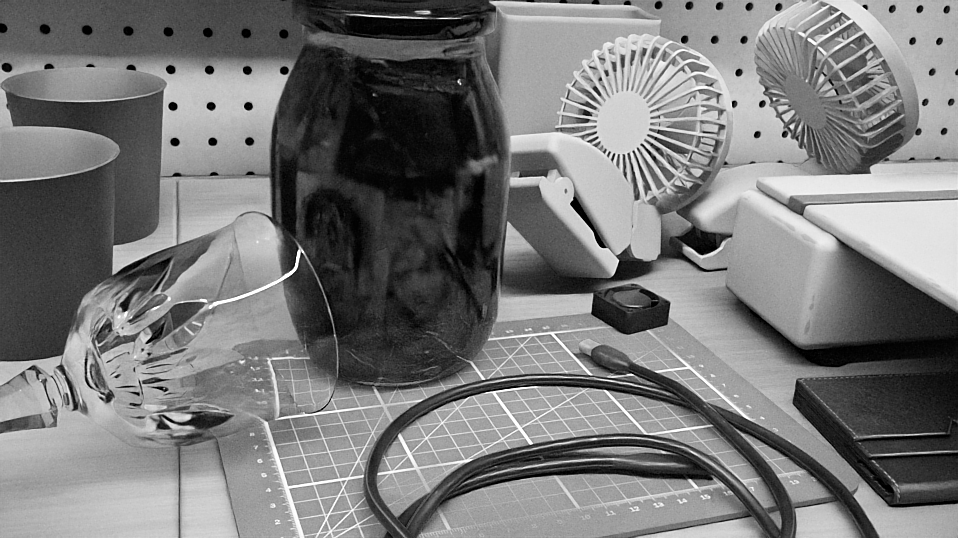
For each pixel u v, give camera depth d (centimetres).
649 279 60.2
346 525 36.4
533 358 49.2
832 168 63.3
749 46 80.5
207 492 38.2
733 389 47.5
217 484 38.7
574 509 38.0
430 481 39.2
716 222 60.5
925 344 54.1
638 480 40.1
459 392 44.8
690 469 40.0
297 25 71.0
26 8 66.2
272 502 37.4
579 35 65.4
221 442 40.8
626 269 61.4
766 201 52.7
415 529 35.5
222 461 39.6
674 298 57.8
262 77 71.7
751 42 80.4
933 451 42.0
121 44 68.5
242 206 67.8
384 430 41.4
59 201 44.3
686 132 58.1
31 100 55.7
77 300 46.8
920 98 86.4
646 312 52.4
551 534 36.6
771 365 50.7
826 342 49.9
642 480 40.1
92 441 41.0
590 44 65.8
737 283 54.9
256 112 72.5
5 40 66.6
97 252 47.1
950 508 40.2
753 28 80.0
